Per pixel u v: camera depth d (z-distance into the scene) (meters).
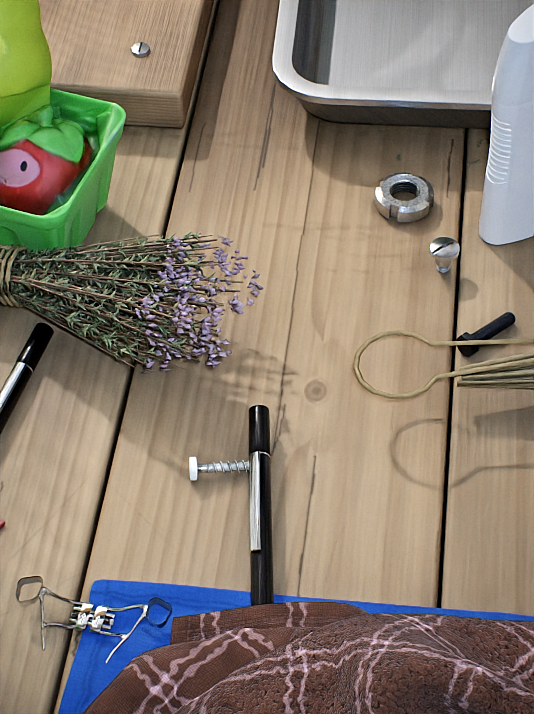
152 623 0.551
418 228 0.693
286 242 0.690
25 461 0.612
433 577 0.573
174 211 0.705
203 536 0.587
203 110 0.750
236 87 0.761
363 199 0.707
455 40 0.776
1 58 0.636
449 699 0.459
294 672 0.488
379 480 0.602
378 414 0.624
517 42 0.601
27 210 0.656
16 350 0.651
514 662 0.507
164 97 0.725
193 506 0.596
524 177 0.655
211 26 0.798
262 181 0.716
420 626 0.505
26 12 0.642
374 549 0.581
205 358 0.646
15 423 0.625
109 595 0.569
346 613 0.539
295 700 0.483
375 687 0.463
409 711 0.463
